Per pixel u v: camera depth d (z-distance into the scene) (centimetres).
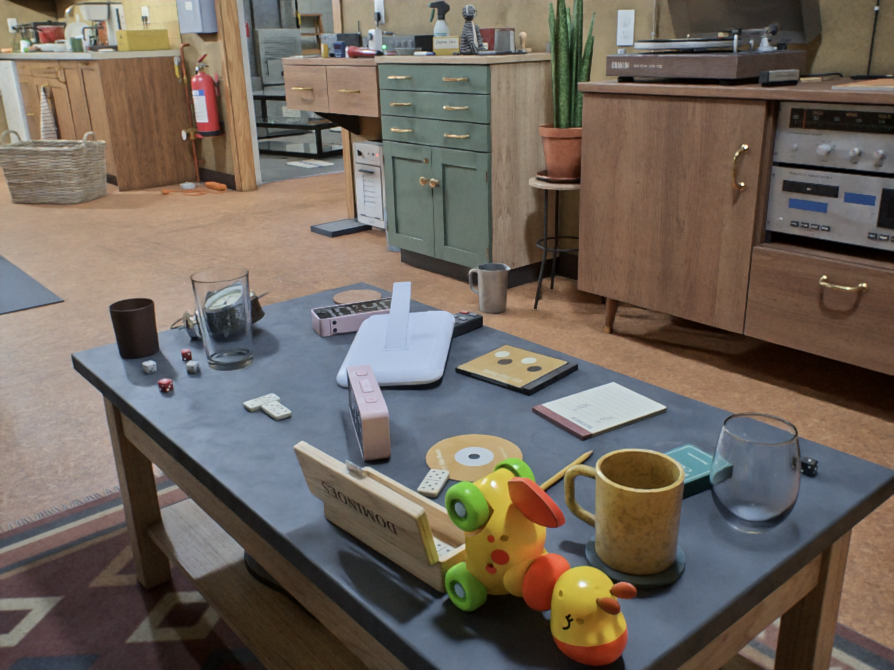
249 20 799.9
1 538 168.3
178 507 153.4
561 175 283.3
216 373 128.8
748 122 208.3
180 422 112.6
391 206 351.1
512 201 310.7
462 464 99.0
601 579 66.1
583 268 263.9
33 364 261.1
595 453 100.9
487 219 305.7
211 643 137.1
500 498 69.9
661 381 234.0
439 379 123.9
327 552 83.2
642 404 112.0
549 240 329.4
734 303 224.2
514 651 69.1
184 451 104.8
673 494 74.4
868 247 210.3
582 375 123.7
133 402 119.3
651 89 226.6
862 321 198.2
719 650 84.5
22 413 226.5
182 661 133.3
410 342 128.9
